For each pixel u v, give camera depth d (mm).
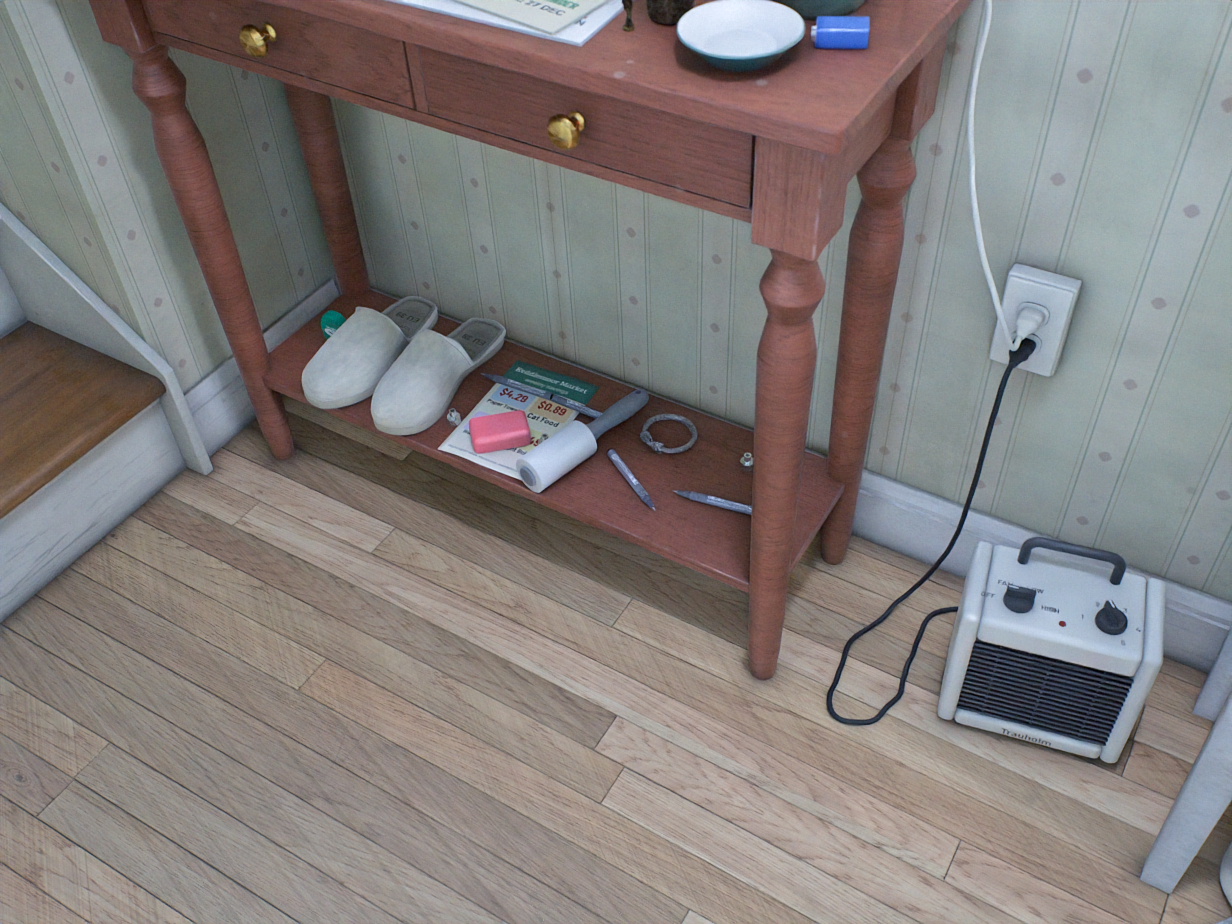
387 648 1616
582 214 1629
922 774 1452
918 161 1312
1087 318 1324
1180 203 1193
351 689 1572
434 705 1549
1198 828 1245
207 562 1739
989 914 1330
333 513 1797
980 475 1545
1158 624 1328
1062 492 1493
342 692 1570
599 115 1114
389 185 1805
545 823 1426
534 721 1525
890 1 1103
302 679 1587
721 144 1061
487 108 1183
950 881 1358
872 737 1490
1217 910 1326
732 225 1502
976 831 1398
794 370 1168
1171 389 1325
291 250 1911
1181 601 1490
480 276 1825
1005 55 1192
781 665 1571
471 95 1184
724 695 1540
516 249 1743
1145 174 1193
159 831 1444
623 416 1623
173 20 1354
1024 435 1468
